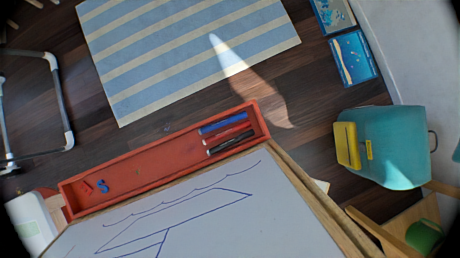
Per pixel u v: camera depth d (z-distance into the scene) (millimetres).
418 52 784
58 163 1031
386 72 1002
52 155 1032
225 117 559
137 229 345
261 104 1038
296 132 1034
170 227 315
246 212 280
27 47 1049
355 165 840
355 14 1044
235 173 406
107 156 1032
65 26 1051
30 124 1037
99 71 1041
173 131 1035
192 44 1043
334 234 187
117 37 1045
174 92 1037
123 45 1044
